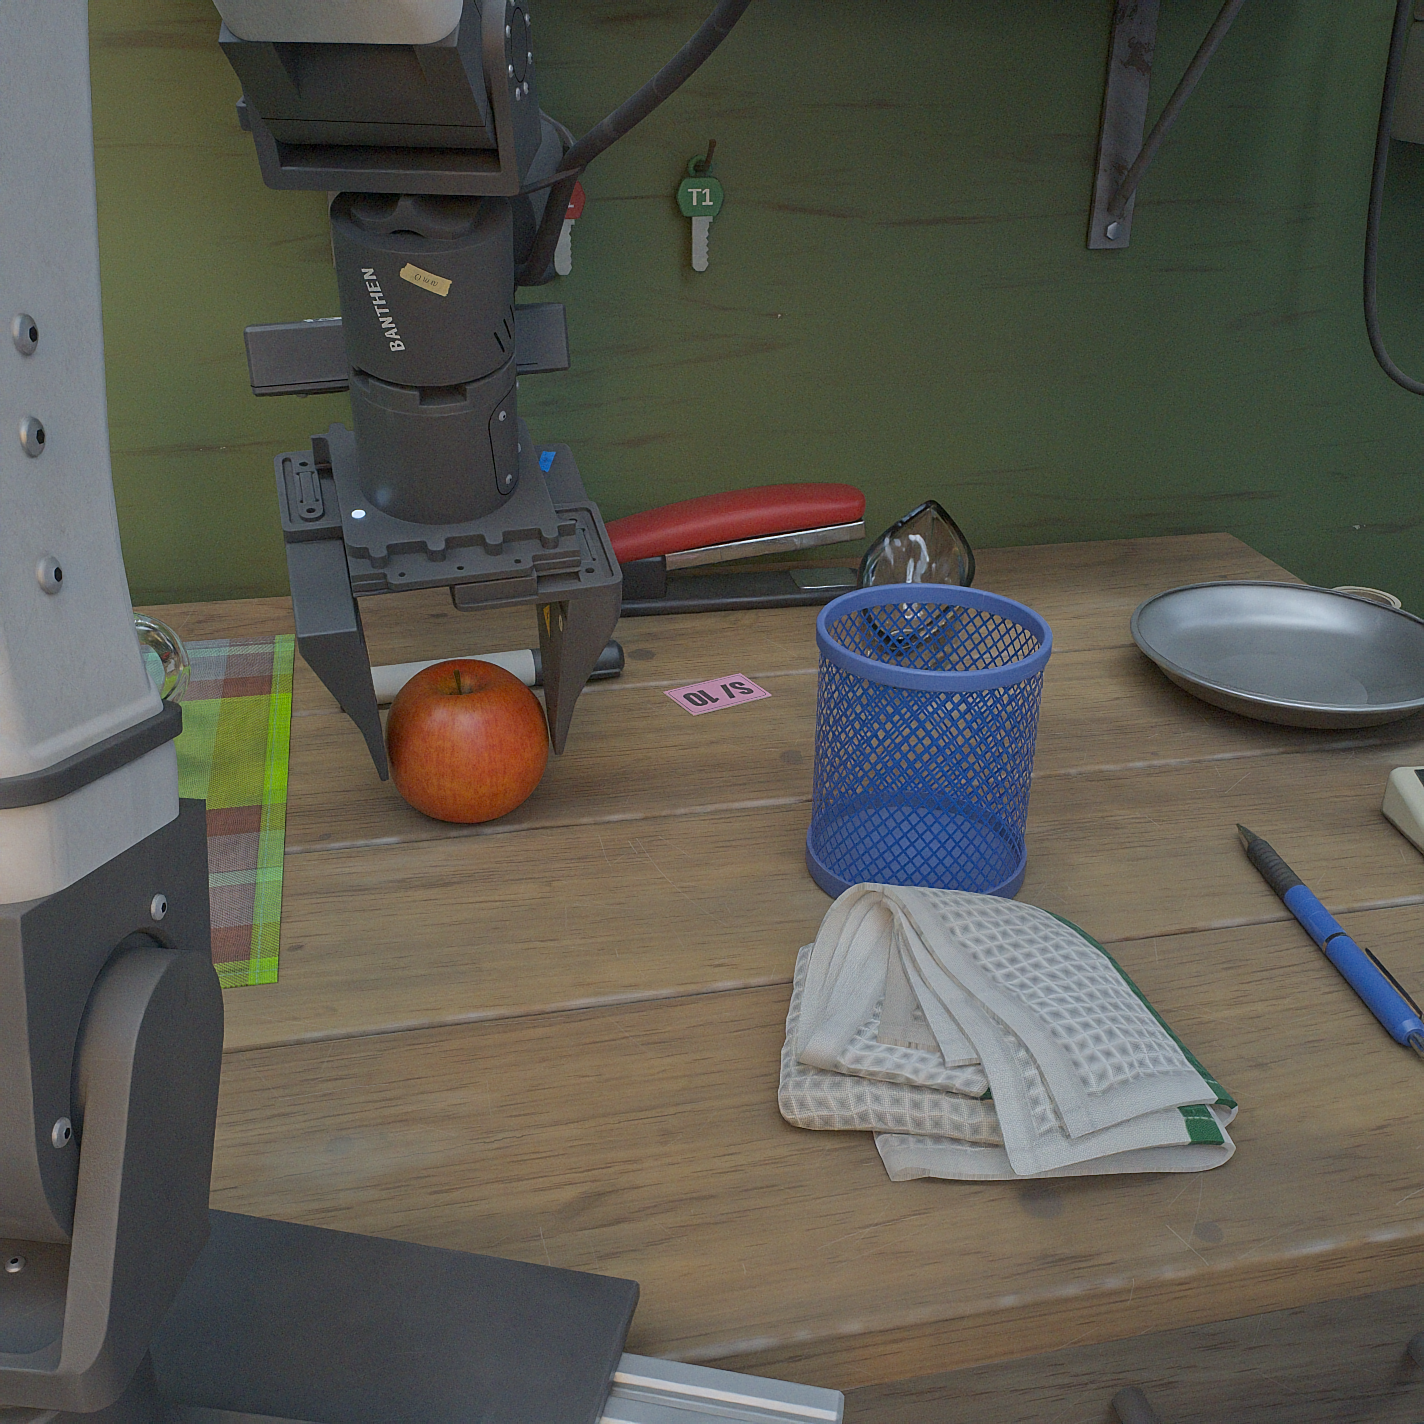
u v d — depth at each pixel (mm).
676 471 845
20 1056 225
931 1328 391
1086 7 784
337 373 594
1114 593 833
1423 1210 423
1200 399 896
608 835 597
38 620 233
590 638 564
